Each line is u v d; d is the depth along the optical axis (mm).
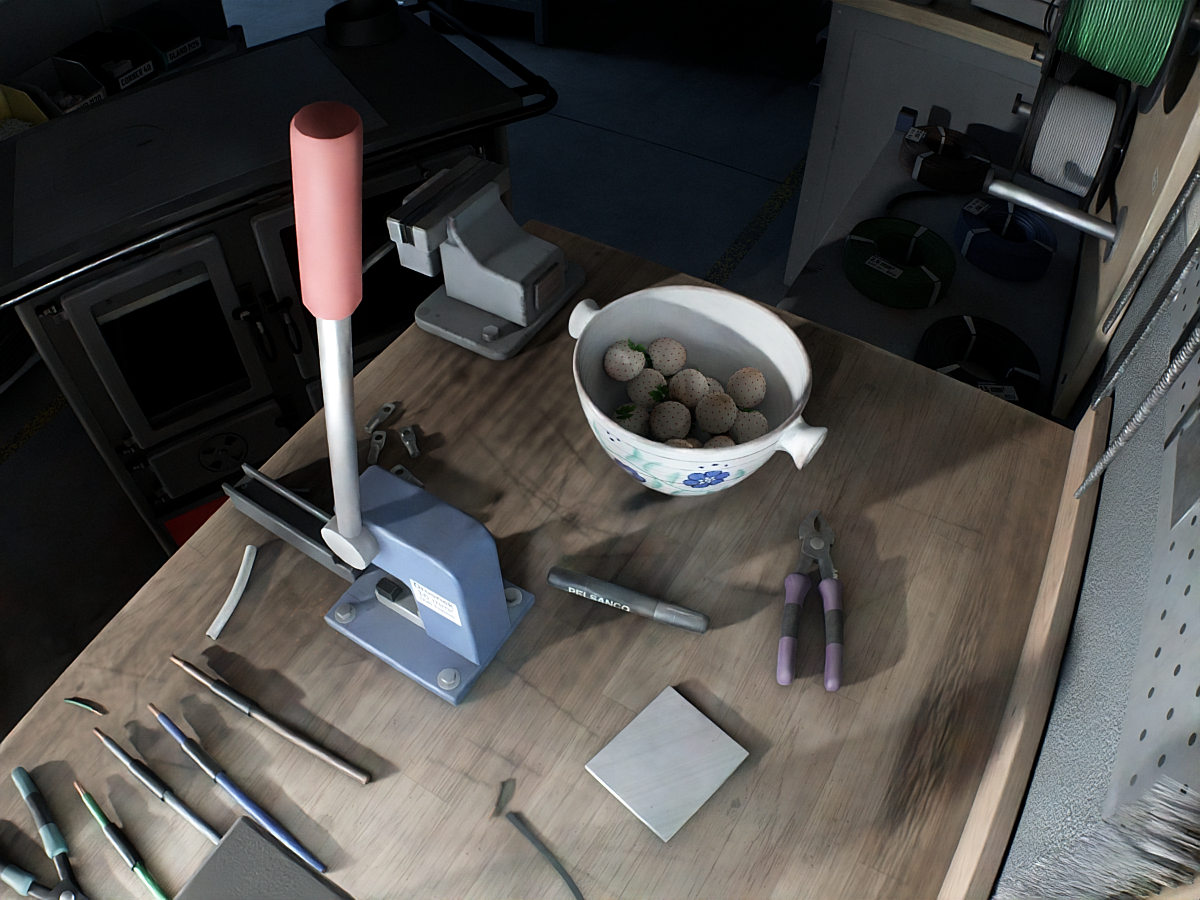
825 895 513
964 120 1737
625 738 587
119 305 1191
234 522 714
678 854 536
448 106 1299
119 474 1398
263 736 585
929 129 1586
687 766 572
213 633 632
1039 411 1138
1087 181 1078
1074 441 774
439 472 754
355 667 626
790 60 3406
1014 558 692
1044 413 1136
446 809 555
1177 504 310
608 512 726
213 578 675
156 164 1213
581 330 740
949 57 1653
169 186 1164
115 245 1090
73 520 1789
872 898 510
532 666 630
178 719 589
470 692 615
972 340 1167
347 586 674
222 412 1429
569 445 776
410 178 1326
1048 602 615
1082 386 916
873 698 610
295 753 578
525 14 3728
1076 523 644
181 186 1162
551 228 1002
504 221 861
